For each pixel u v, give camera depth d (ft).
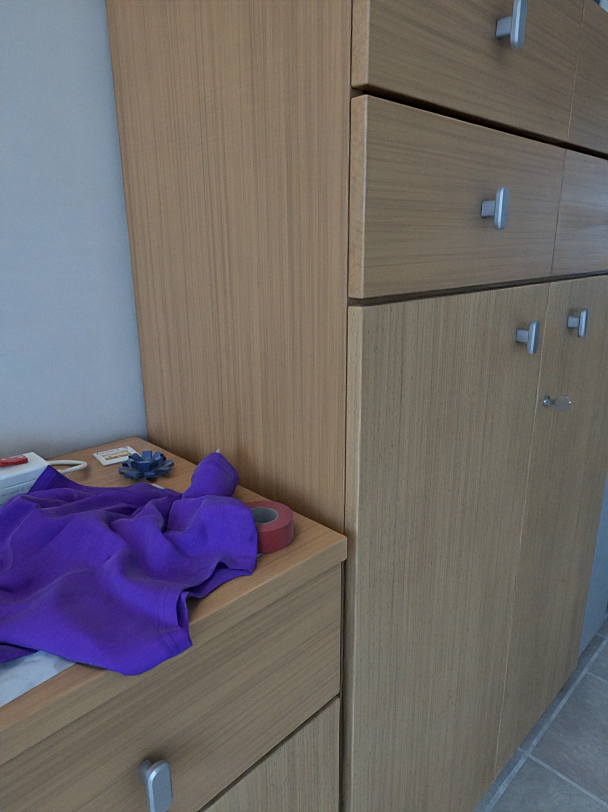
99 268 2.461
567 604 3.729
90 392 2.544
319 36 1.515
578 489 3.405
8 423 2.320
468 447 2.258
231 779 1.611
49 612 1.279
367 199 1.532
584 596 3.997
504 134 1.973
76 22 2.207
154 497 1.961
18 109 2.124
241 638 1.523
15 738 1.091
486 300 2.121
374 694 2.109
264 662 1.612
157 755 1.390
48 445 2.456
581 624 4.092
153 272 2.392
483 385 2.243
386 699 2.185
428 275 1.814
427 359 1.910
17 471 1.935
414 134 1.620
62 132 2.248
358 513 1.802
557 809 3.430
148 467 2.170
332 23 1.477
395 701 2.242
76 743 1.215
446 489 2.196
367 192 1.527
